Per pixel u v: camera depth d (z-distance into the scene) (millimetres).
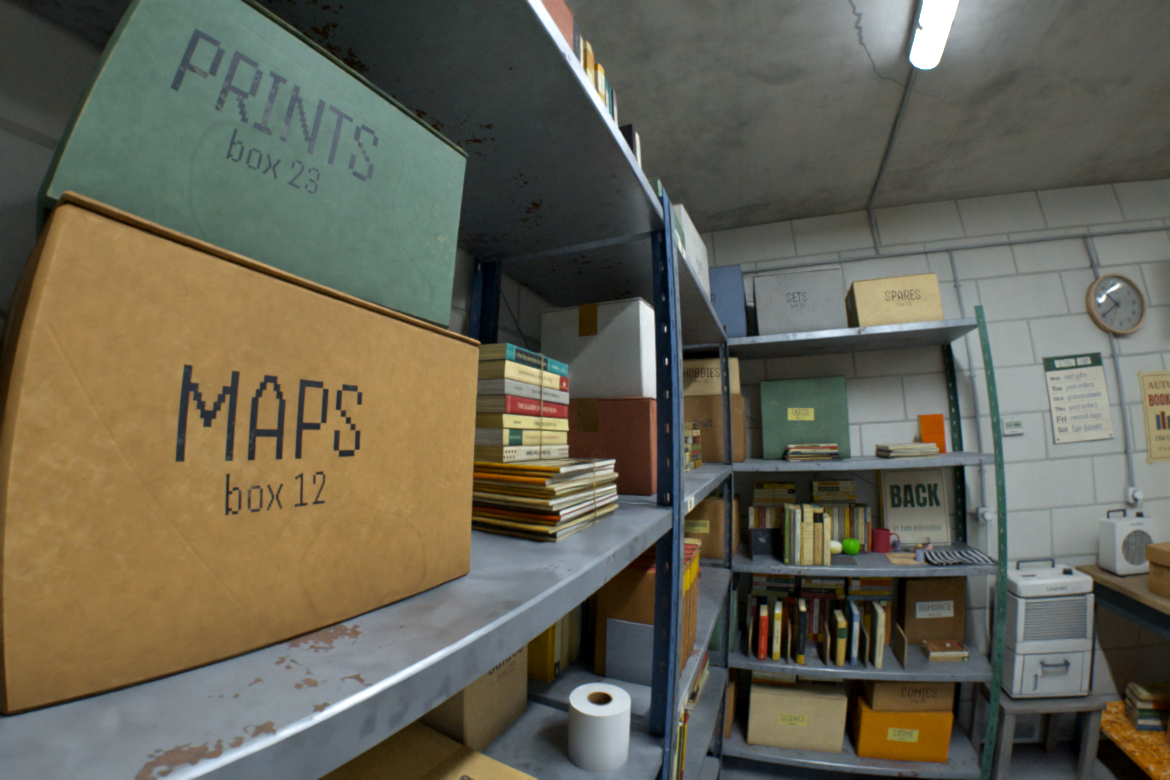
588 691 623
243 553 177
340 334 247
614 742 545
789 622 1593
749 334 2235
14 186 289
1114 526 1094
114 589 124
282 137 232
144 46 161
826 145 1604
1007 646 1188
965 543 1502
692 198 2111
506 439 536
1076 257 1495
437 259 342
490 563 374
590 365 980
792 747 1376
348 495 240
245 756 107
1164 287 1248
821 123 1481
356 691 157
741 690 1830
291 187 237
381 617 239
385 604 253
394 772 446
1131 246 1354
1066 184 1533
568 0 1075
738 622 1847
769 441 1918
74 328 124
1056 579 1119
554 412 662
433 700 191
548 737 617
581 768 539
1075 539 1291
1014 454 1511
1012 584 1227
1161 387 1202
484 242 901
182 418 161
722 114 1502
